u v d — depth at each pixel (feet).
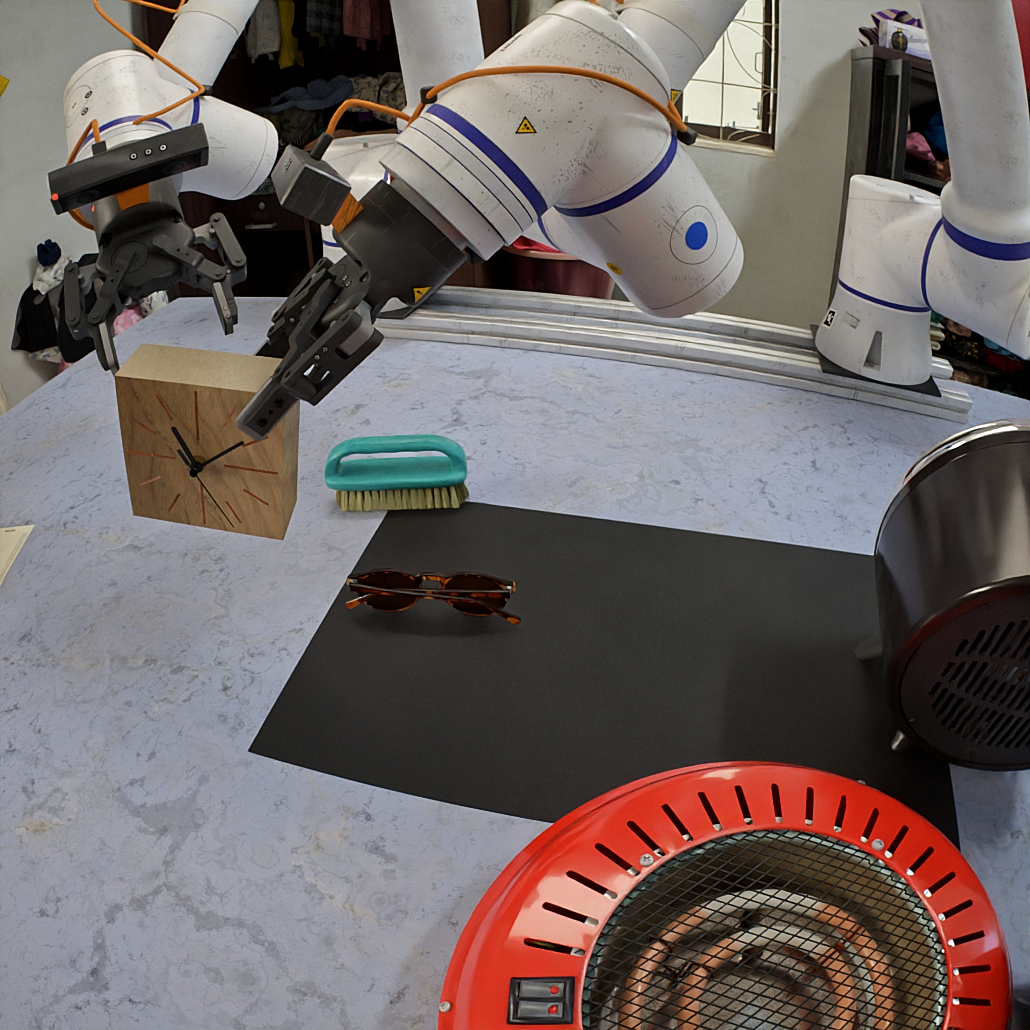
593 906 1.098
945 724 1.412
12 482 2.802
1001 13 1.363
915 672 1.362
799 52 5.859
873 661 1.869
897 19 4.700
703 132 7.079
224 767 1.665
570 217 1.446
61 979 1.133
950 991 0.839
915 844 1.118
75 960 1.181
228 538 2.423
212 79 2.208
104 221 1.511
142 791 1.587
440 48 2.610
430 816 1.568
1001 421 1.332
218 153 1.928
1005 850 1.305
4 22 3.603
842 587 2.131
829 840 1.164
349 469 2.492
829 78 5.917
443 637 2.029
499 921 1.111
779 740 1.684
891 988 0.868
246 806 1.575
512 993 0.977
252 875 1.424
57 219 5.102
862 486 2.595
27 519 2.558
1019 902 1.176
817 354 3.296
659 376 3.360
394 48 7.150
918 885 1.033
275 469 1.525
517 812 1.568
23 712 1.762
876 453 2.796
